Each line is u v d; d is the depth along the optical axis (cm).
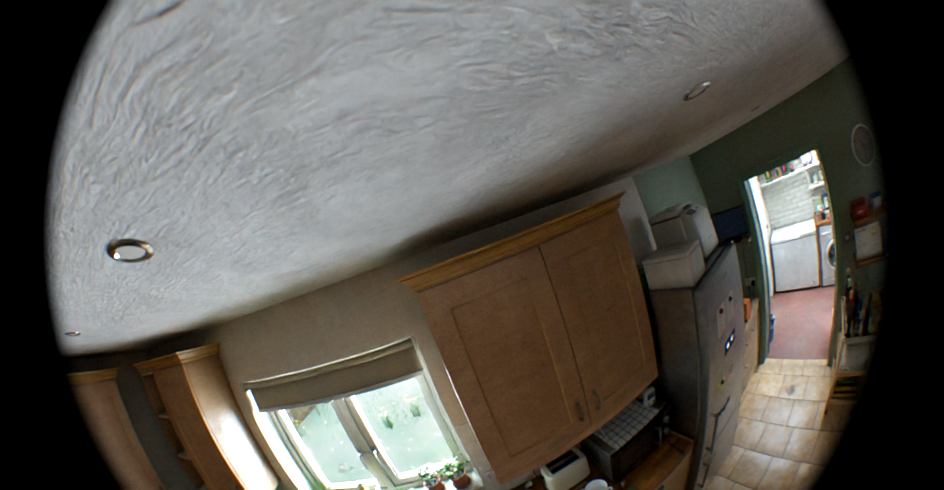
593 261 99.1
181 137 8.1
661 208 156.2
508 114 27.0
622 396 89.6
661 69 22.8
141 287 15.4
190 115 7.6
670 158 141.0
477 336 85.5
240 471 51.4
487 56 16.7
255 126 12.6
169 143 7.5
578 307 93.4
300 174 21.4
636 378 92.6
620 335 95.5
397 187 35.9
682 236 101.3
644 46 17.8
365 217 42.4
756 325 114.3
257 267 40.2
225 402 72.6
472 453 103.7
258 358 92.9
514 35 14.9
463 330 85.1
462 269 86.8
